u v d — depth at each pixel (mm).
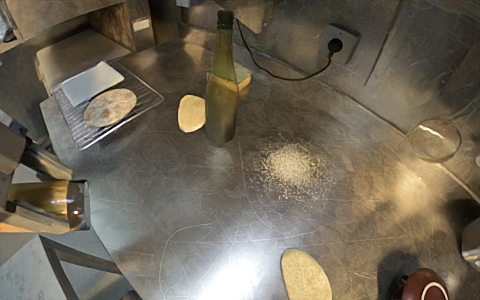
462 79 245
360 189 445
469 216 396
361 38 417
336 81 545
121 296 810
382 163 504
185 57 742
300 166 469
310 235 371
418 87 383
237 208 394
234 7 448
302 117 578
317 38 500
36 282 257
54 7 431
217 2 400
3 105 895
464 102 311
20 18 363
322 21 457
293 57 593
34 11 386
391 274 323
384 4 327
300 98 636
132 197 383
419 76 367
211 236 356
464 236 353
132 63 700
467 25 225
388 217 404
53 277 273
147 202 381
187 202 391
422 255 346
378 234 377
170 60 721
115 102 492
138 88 600
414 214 411
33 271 268
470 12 102
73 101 483
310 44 526
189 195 401
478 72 195
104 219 347
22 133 140
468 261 315
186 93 597
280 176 447
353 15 393
